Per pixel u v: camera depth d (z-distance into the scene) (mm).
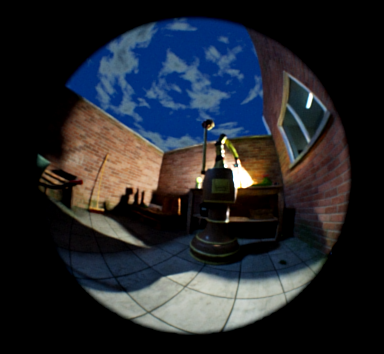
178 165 2810
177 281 353
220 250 631
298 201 802
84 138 1001
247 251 751
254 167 1817
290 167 1039
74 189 754
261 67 699
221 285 312
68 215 393
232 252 626
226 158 2185
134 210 1927
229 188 839
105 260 287
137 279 272
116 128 1721
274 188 1070
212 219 854
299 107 869
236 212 1738
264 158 1745
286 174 1255
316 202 394
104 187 1508
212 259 596
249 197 1657
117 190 1805
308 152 550
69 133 603
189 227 1490
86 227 513
